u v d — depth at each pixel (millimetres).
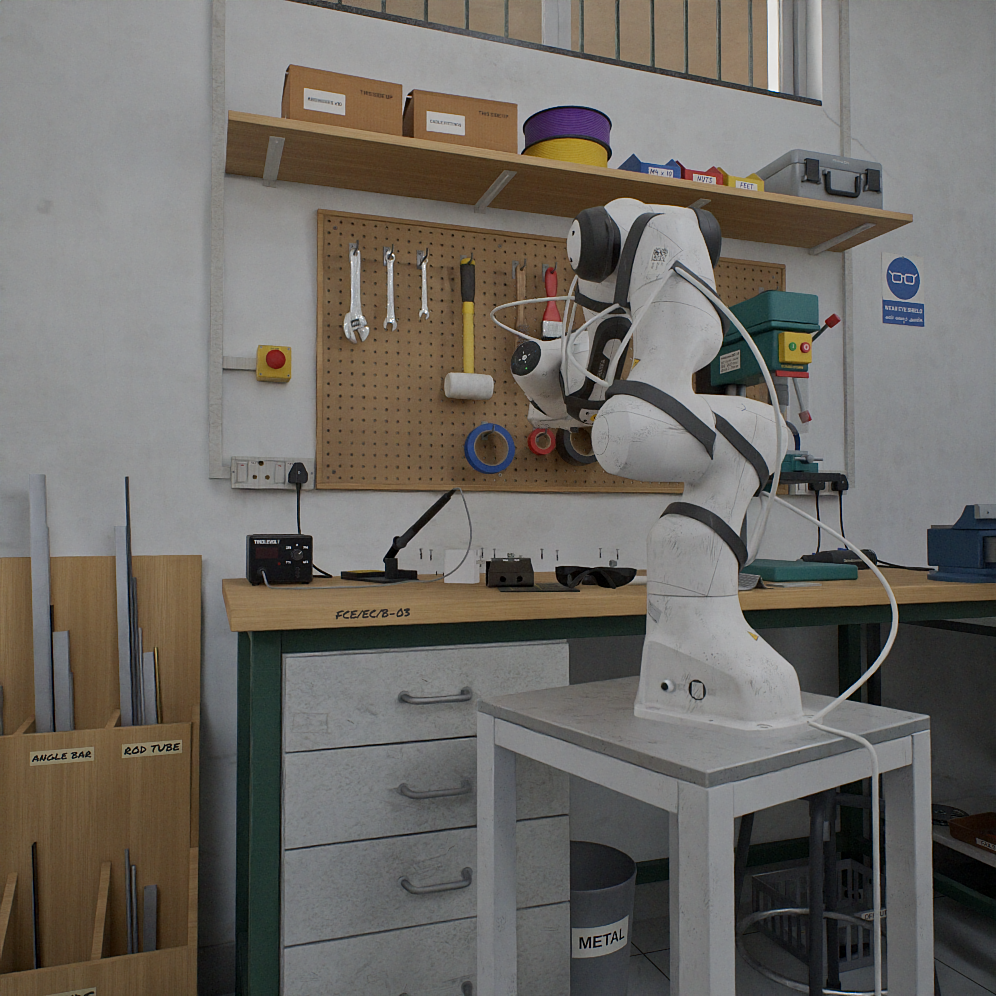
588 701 1067
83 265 1675
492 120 1732
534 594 1344
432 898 1234
